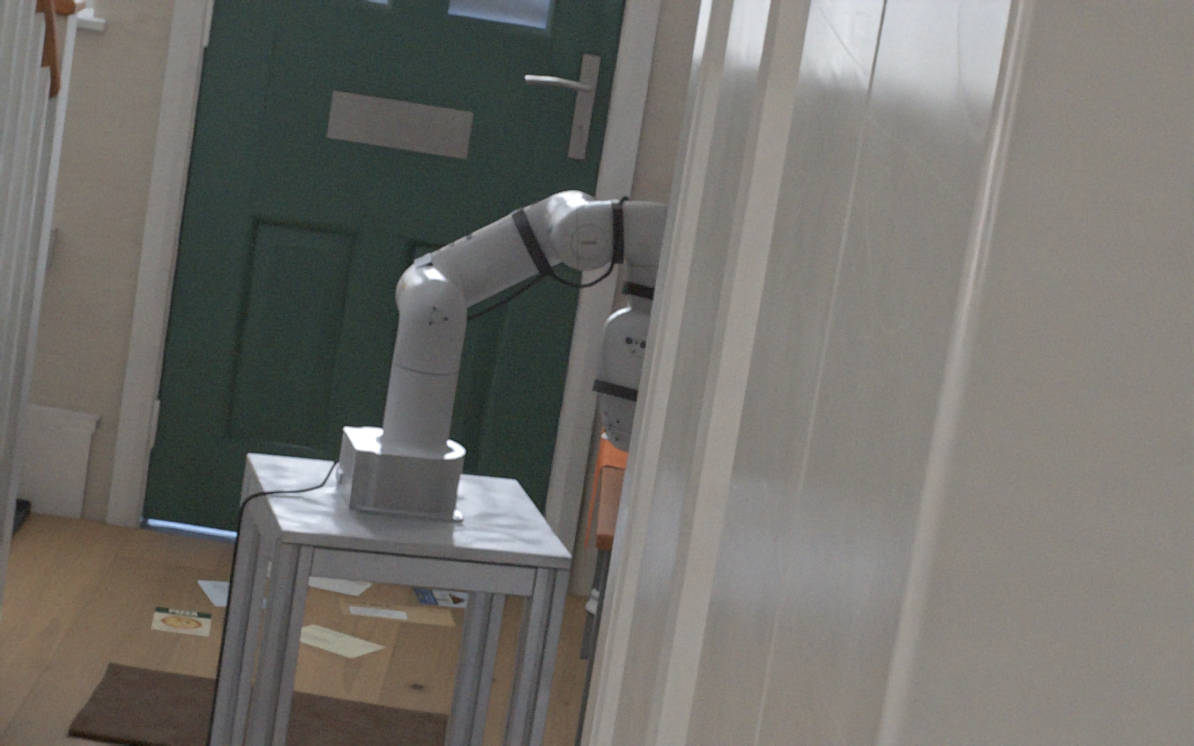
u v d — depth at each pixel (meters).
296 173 6.799
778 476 0.409
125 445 6.900
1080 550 0.215
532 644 4.019
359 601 6.652
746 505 0.463
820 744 0.257
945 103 0.240
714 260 0.615
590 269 4.066
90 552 6.706
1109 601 0.215
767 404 0.452
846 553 0.261
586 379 6.844
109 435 6.914
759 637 0.398
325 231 6.837
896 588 0.221
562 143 6.770
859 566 0.249
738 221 0.561
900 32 0.287
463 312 4.066
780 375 0.435
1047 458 0.213
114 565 6.642
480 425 6.906
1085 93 0.209
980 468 0.214
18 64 5.269
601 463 6.111
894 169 0.272
